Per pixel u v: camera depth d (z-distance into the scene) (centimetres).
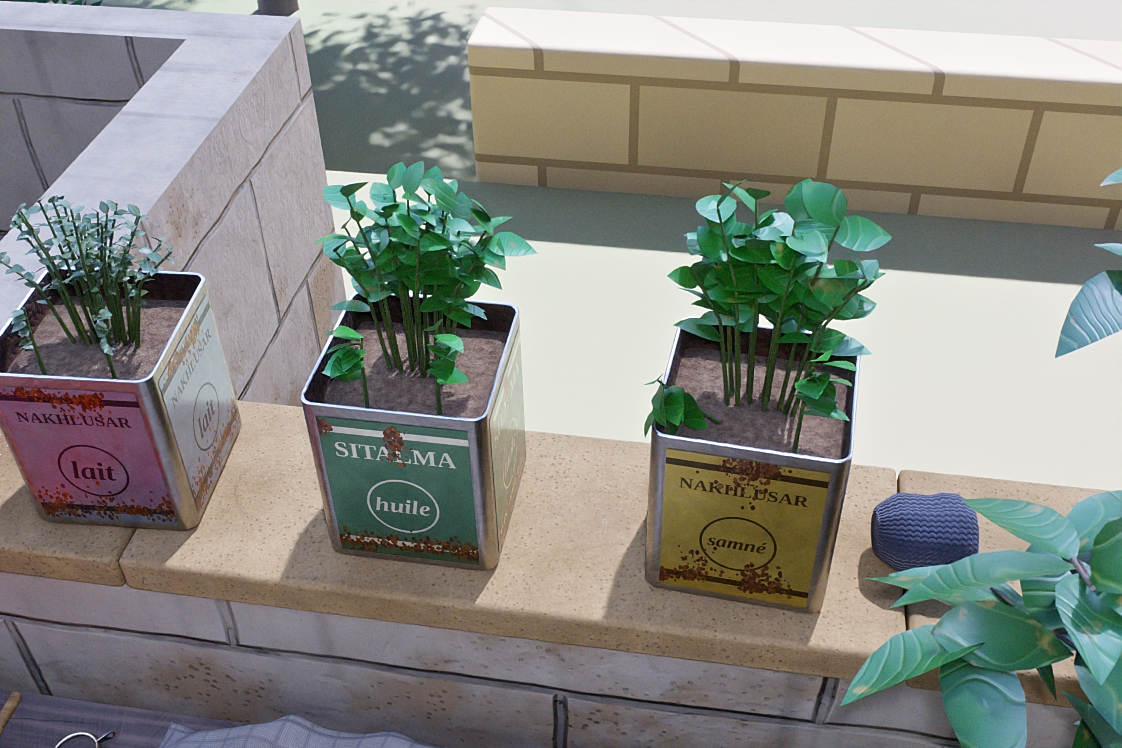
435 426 92.2
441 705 112.5
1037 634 63.3
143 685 119.1
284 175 190.3
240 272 176.9
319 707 116.3
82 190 151.6
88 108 196.4
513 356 100.4
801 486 89.4
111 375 100.2
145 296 108.4
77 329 103.1
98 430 99.2
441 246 90.7
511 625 101.1
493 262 92.0
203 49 182.2
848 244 84.8
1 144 204.2
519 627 101.1
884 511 100.3
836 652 96.4
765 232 87.4
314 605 103.9
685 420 90.7
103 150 159.3
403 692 112.1
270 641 110.4
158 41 186.1
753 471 89.6
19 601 113.0
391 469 96.1
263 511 108.8
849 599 100.1
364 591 101.8
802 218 86.5
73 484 103.9
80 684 121.0
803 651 96.9
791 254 86.3
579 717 110.0
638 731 109.9
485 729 113.9
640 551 104.5
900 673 63.2
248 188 176.9
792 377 98.4
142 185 152.3
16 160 205.8
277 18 190.3
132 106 168.6
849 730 104.4
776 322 89.8
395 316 105.1
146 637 113.4
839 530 105.9
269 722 111.8
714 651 98.8
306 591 102.8
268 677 114.3
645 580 102.0
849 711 102.7
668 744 110.4
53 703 118.2
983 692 62.8
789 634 97.5
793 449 90.3
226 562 104.3
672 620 98.7
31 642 117.4
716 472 90.5
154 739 115.0
